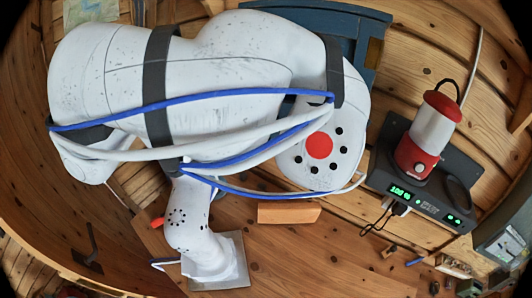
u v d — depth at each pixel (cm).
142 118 7.8
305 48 9.3
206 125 8.7
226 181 64.2
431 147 18.5
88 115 7.1
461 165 20.5
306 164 12.2
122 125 8.1
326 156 11.6
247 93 8.2
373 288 34.9
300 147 12.3
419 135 19.9
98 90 6.0
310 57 9.7
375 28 15.8
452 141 21.2
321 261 43.7
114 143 12.3
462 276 22.0
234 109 8.8
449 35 11.4
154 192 131.9
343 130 11.6
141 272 50.6
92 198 51.3
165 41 6.7
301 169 12.5
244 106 8.9
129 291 31.0
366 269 40.0
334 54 9.9
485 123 12.9
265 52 8.4
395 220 42.0
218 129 9.0
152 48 6.4
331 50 9.8
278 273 41.5
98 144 10.3
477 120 14.5
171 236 21.6
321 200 58.6
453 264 26.0
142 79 6.5
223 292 36.7
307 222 52.1
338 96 10.7
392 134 29.9
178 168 10.9
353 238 48.5
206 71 7.8
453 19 8.6
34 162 15.2
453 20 8.7
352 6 15.1
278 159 13.9
